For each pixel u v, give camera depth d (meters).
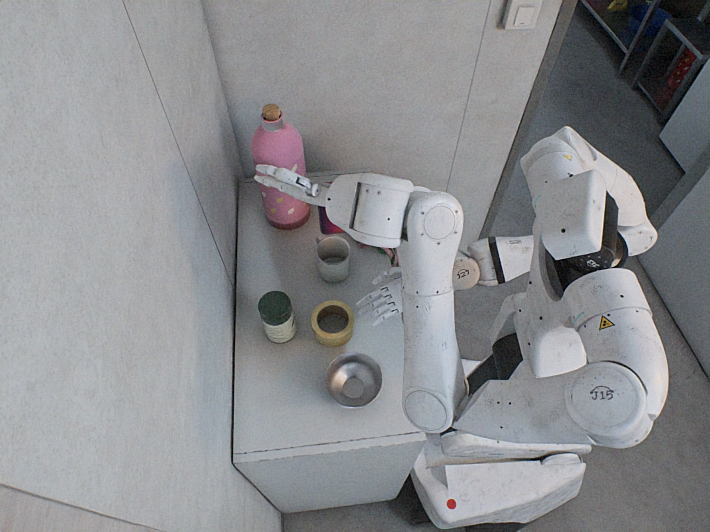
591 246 0.616
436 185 1.791
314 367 1.103
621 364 0.589
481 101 1.490
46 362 0.373
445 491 1.421
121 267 0.538
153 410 0.590
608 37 3.617
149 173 0.663
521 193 2.647
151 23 0.730
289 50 1.274
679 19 2.827
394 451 1.056
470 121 1.553
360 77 1.369
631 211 0.898
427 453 1.560
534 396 0.647
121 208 0.554
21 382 0.339
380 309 1.112
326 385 1.018
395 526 1.696
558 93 3.188
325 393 1.067
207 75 1.140
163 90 0.765
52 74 0.422
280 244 1.312
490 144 1.648
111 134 0.544
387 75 1.374
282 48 1.266
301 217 1.321
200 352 0.841
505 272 1.046
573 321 0.669
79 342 0.428
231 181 1.348
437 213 0.643
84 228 0.459
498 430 0.675
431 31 1.276
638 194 0.893
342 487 1.368
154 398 0.598
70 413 0.400
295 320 1.175
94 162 0.493
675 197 2.139
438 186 1.797
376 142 1.581
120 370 0.508
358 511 1.726
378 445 1.001
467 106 1.500
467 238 2.101
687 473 1.788
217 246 1.071
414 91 1.431
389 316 1.121
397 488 1.507
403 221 0.661
